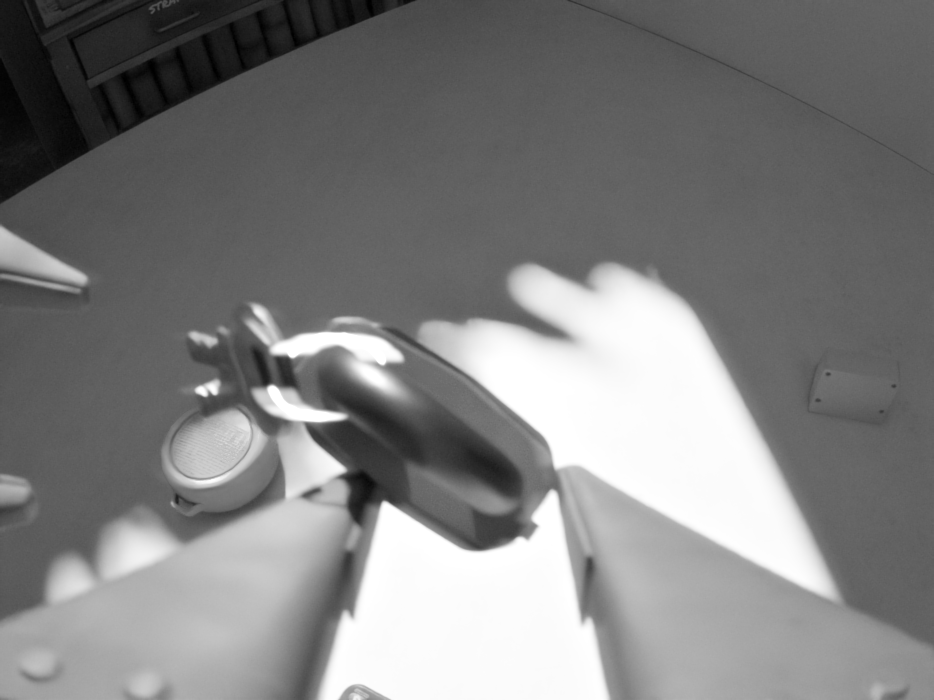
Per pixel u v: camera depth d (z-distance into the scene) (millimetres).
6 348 656
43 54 1666
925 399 487
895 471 453
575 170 718
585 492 120
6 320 685
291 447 536
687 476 479
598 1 962
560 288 610
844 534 430
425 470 98
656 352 553
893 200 639
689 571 89
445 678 409
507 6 1015
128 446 554
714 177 687
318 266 667
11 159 2587
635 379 538
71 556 490
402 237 679
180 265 698
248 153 821
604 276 613
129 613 73
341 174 763
